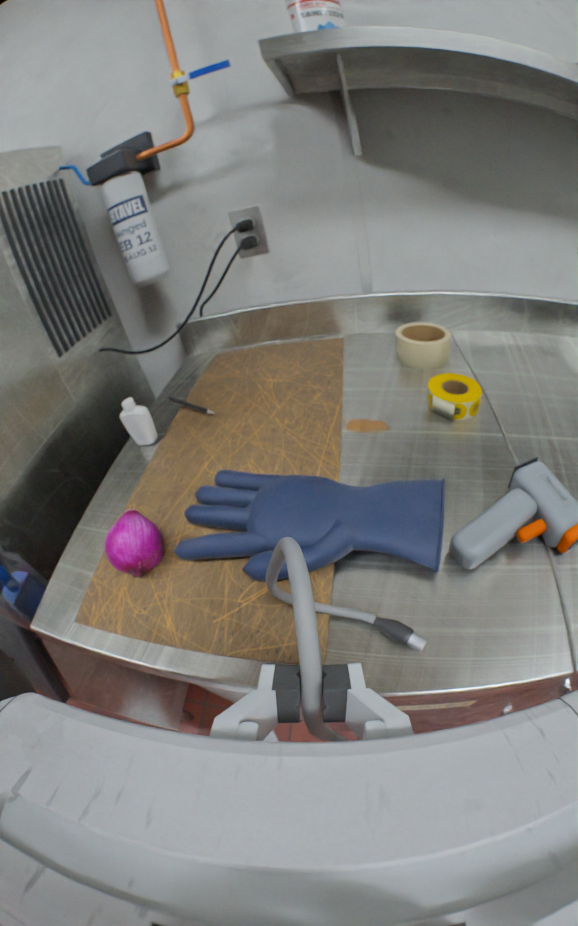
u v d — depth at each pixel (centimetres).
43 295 48.6
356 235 59.2
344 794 5.4
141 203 47.7
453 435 44.1
